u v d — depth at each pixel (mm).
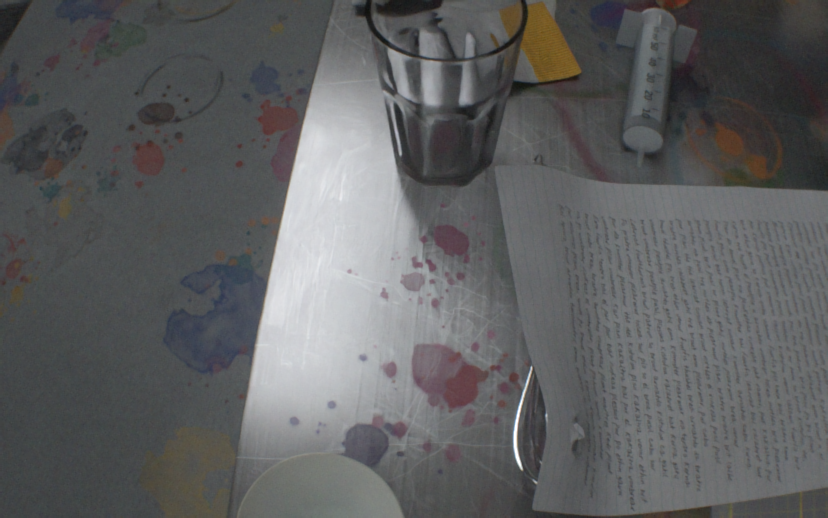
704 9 537
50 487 1216
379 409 386
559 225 415
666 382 387
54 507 1197
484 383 392
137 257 1455
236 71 1699
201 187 1536
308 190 452
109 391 1314
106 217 1505
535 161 452
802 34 529
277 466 326
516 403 386
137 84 1694
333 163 462
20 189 1552
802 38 527
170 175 1554
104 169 1569
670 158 462
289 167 1555
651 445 371
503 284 420
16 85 1724
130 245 1470
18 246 1475
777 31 529
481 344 403
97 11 1850
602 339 398
